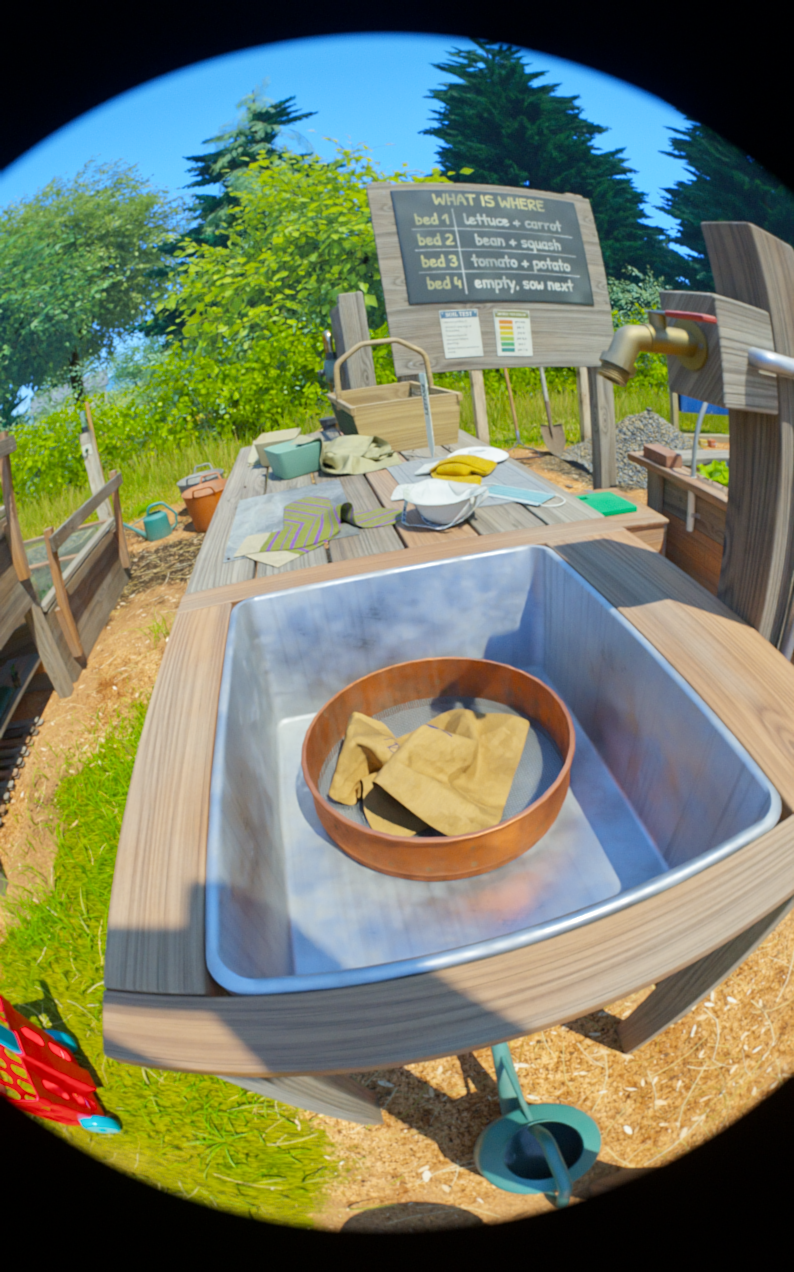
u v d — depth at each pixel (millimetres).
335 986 258
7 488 1602
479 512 853
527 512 832
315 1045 220
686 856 435
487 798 589
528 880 505
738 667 440
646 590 585
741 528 478
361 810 606
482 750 658
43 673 2174
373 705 746
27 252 6477
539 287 1784
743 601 502
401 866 517
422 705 758
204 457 5810
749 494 449
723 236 298
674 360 394
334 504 972
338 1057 213
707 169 5017
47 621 2058
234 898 347
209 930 292
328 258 6317
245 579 748
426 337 1860
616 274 9510
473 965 259
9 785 1581
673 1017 542
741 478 455
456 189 1512
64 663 2173
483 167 8058
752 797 329
